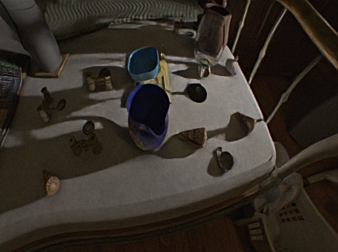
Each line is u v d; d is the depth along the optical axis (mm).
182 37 683
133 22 717
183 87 548
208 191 412
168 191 399
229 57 660
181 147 454
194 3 851
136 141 382
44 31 443
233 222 958
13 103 447
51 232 377
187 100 526
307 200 777
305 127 1159
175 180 412
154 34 675
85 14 716
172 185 406
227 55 665
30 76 524
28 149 400
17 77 490
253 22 996
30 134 422
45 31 446
